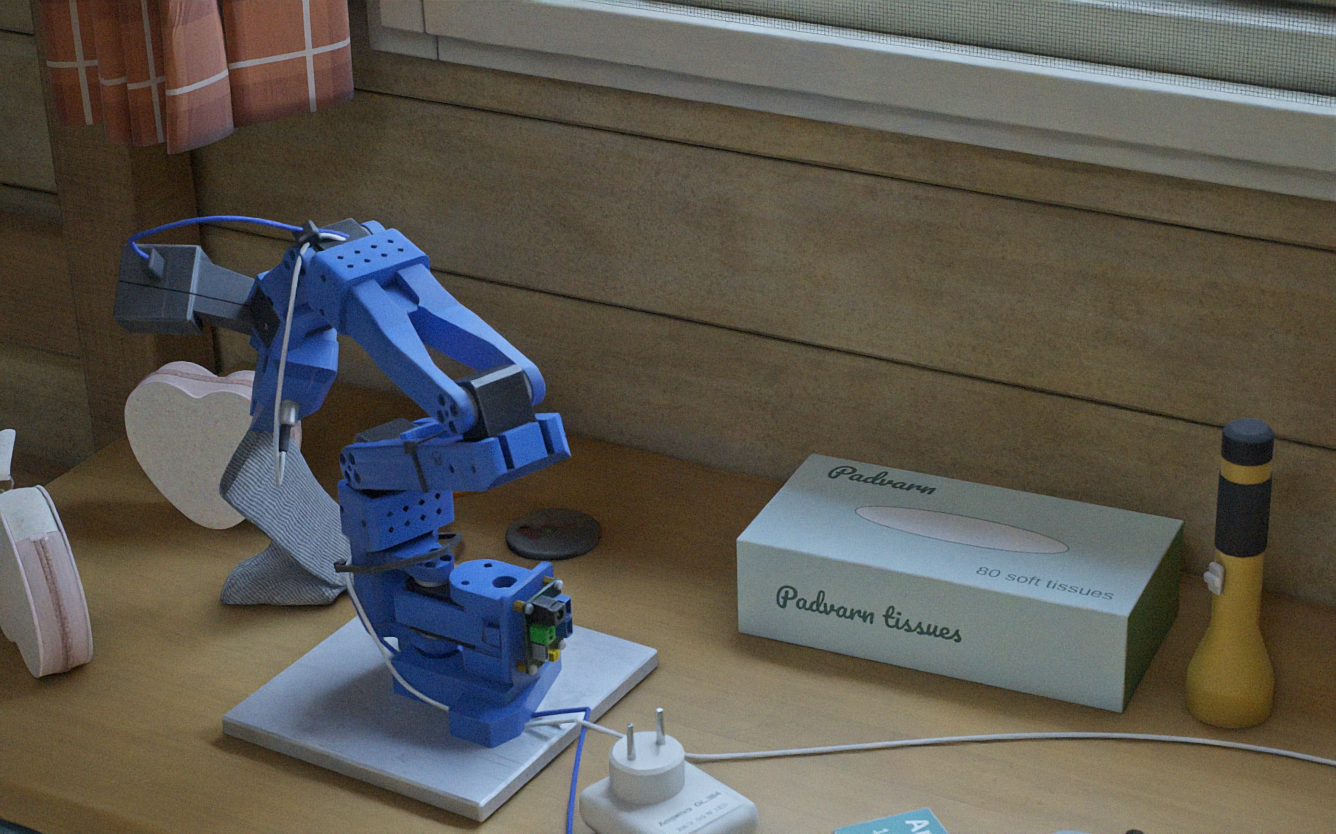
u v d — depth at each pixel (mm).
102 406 1803
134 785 1367
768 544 1448
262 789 1360
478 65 1599
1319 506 1474
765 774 1358
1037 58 1434
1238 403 1472
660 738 1301
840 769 1360
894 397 1582
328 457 1687
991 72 1413
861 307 1567
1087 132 1400
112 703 1437
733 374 1632
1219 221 1433
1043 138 1436
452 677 1385
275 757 1386
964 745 1376
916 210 1521
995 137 1449
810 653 1460
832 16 1500
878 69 1445
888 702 1414
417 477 1319
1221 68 1360
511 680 1363
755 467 1654
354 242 1346
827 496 1494
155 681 1456
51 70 1557
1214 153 1371
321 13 1545
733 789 1347
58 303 1810
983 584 1403
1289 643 1454
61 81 1557
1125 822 1311
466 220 1684
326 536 1519
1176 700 1407
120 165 1702
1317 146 1341
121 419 1799
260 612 1518
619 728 1400
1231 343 1459
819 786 1347
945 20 1424
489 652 1376
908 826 1259
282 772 1373
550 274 1669
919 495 1492
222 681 1453
